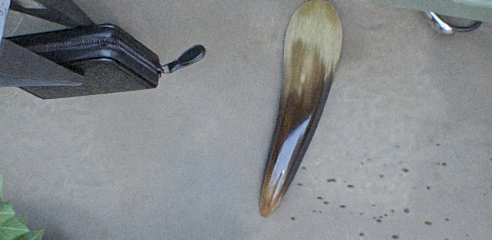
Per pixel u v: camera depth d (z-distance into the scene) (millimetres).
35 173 734
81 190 732
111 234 726
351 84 750
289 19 758
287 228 729
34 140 738
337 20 754
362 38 756
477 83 751
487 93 750
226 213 730
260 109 745
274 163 720
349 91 749
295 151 719
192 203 731
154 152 738
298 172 737
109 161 736
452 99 749
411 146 742
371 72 752
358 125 744
